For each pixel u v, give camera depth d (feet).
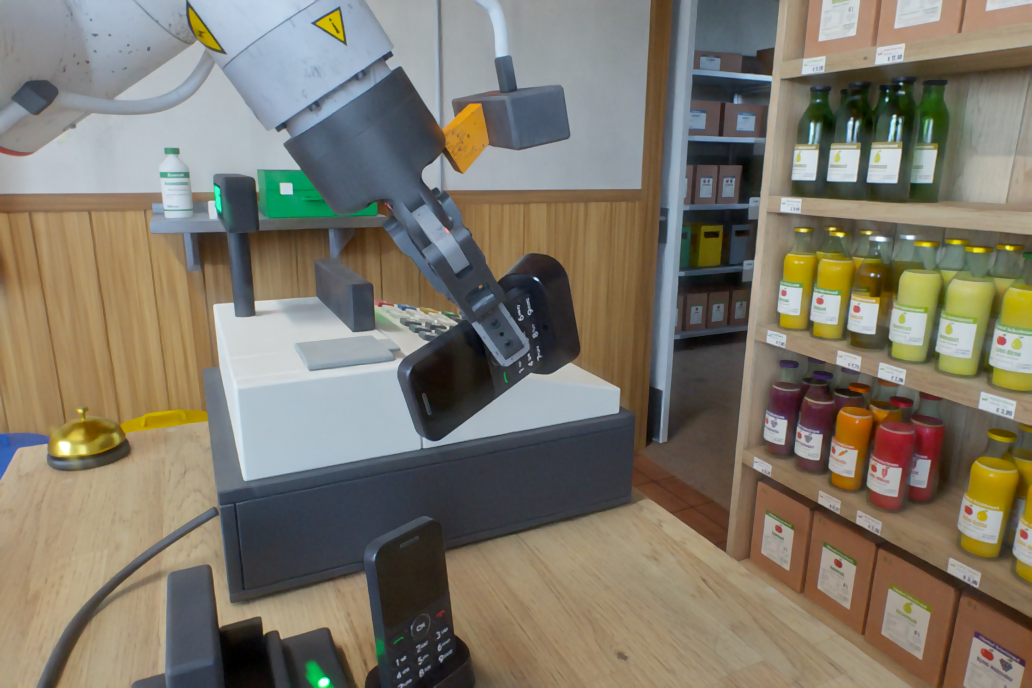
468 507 2.076
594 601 1.856
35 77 0.904
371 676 1.449
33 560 2.014
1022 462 4.527
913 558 5.109
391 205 1.151
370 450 1.915
